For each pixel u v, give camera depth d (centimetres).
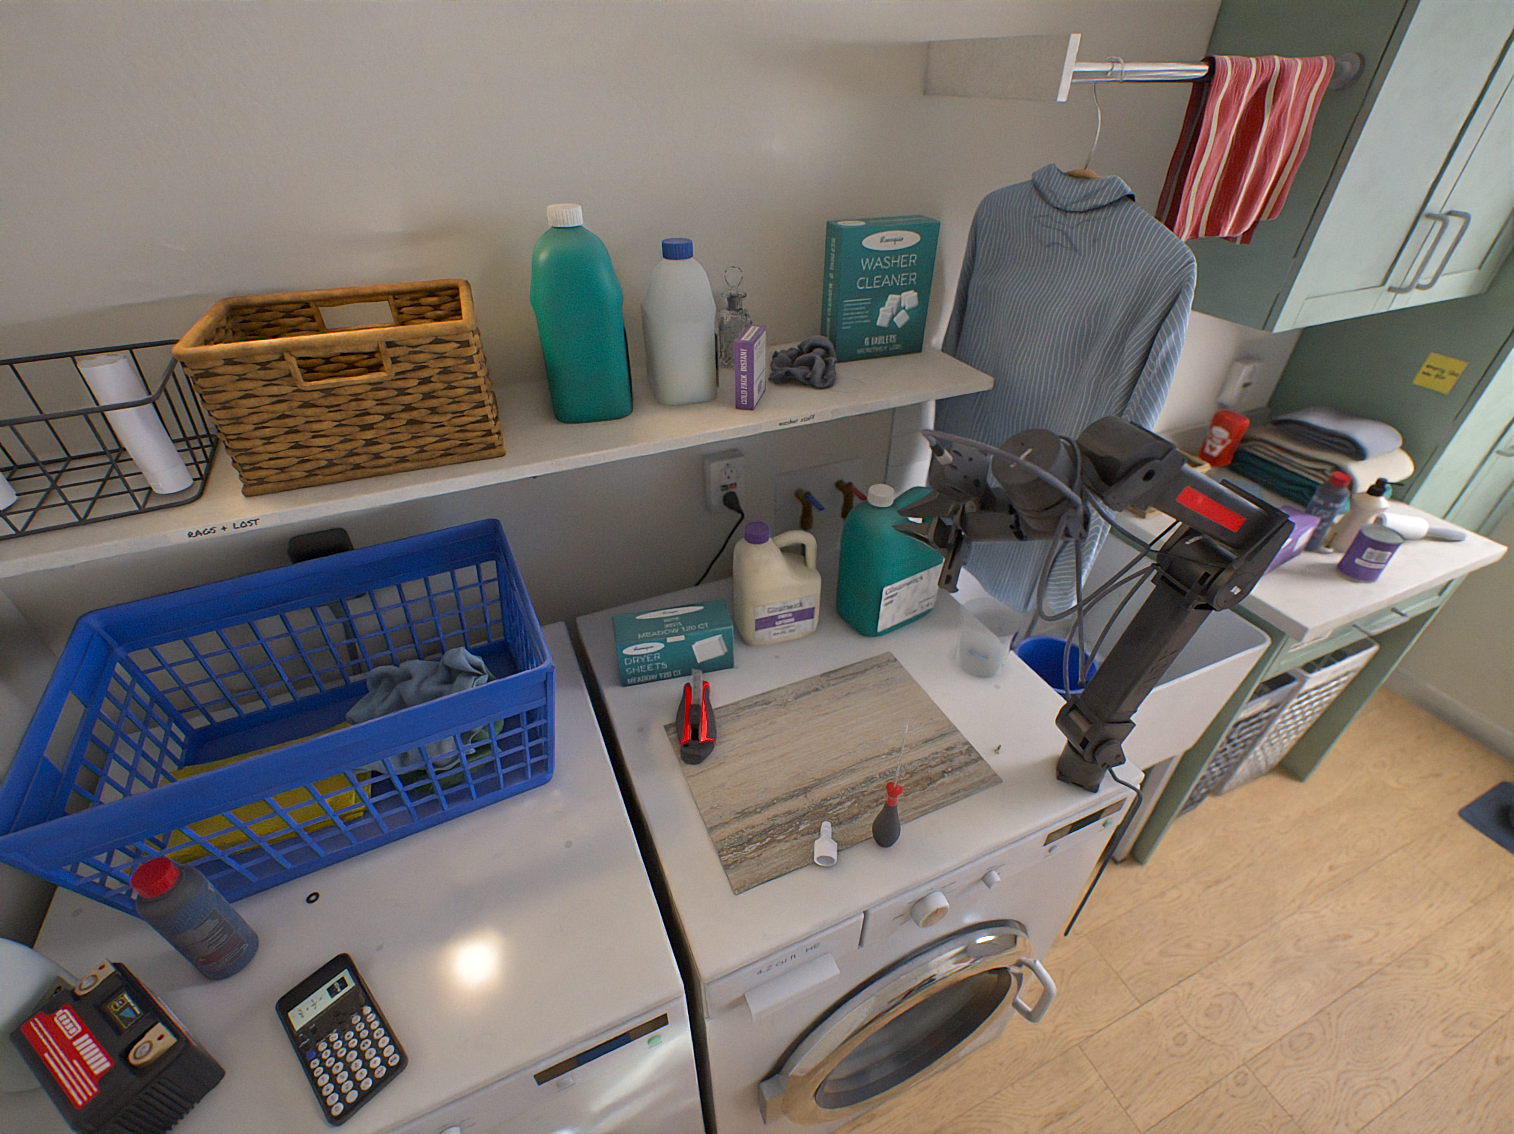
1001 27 110.0
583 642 123.0
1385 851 194.9
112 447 91.1
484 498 118.5
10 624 97.0
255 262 88.4
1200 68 96.7
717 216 108.3
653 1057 83.9
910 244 108.6
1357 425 165.7
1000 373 122.8
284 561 110.6
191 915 70.3
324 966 76.9
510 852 89.3
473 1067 70.1
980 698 111.0
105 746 83.9
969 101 114.5
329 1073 68.6
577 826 92.4
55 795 73.8
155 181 80.6
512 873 87.0
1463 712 227.3
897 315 114.9
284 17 77.5
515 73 88.5
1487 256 143.9
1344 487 147.7
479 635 133.4
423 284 92.4
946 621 126.4
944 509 76.2
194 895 70.2
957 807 94.6
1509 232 142.0
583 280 85.7
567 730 105.8
